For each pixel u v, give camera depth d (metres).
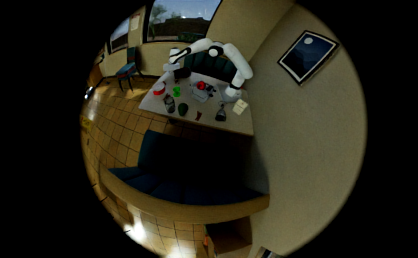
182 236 0.368
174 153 0.701
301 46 0.249
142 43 0.535
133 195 0.128
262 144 0.660
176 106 0.612
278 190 0.364
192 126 1.367
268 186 0.453
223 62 1.175
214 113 0.727
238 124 0.778
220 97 0.845
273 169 0.477
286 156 0.415
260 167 0.601
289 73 0.433
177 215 0.187
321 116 0.231
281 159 0.444
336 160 0.100
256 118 0.818
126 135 0.763
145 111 0.479
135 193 0.142
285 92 0.503
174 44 0.840
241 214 0.282
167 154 0.667
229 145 1.291
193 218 0.206
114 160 0.455
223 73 1.364
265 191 0.455
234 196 0.427
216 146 0.908
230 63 1.187
